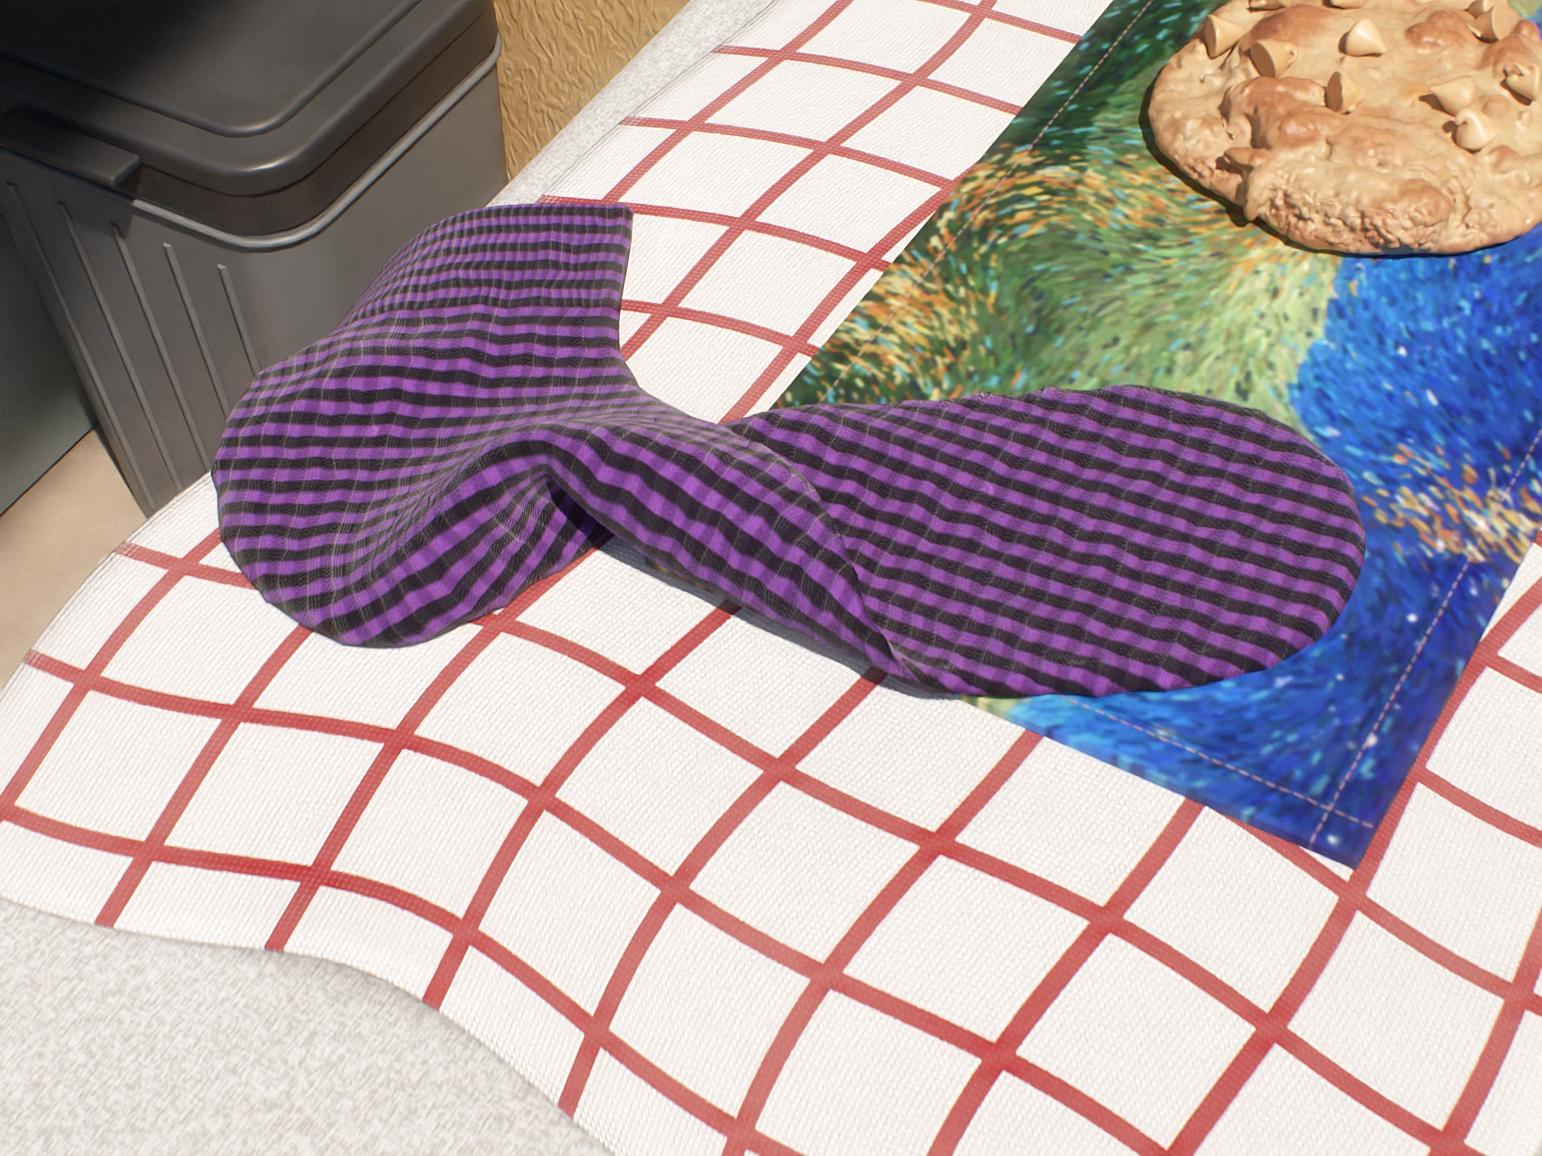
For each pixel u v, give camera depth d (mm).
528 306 582
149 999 466
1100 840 476
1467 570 512
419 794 493
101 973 471
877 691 504
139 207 1439
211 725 509
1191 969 455
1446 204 565
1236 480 527
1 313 1705
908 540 521
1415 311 565
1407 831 472
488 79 1522
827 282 589
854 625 491
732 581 505
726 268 594
